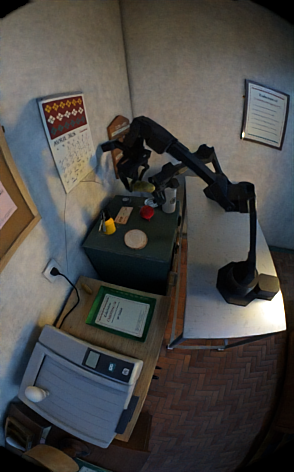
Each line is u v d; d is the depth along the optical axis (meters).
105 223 0.779
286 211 1.319
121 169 0.390
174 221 0.849
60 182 0.605
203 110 0.978
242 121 0.925
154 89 0.947
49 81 0.348
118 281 0.980
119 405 0.278
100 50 0.487
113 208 0.971
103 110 0.760
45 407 0.229
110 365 0.363
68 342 0.415
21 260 0.457
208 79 0.765
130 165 0.397
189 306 0.556
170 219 0.862
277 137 0.869
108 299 0.706
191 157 0.352
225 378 0.849
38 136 0.425
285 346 0.863
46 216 0.562
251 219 0.362
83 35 0.312
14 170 0.358
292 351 0.703
